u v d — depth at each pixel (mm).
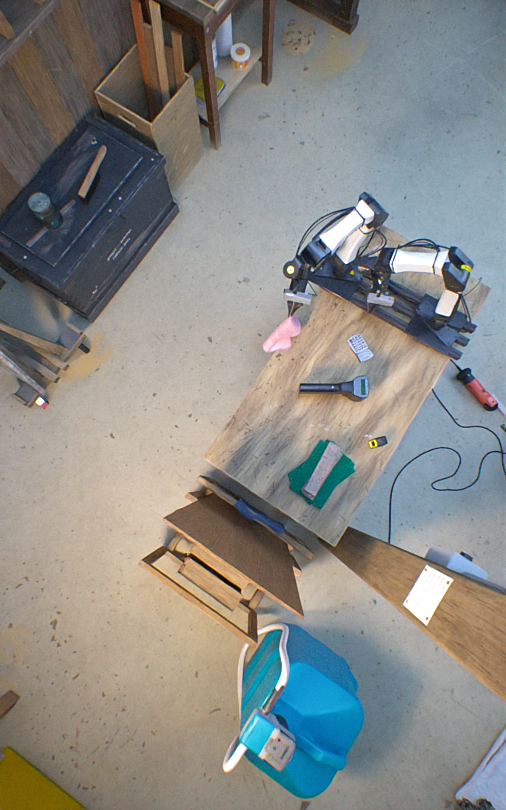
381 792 2201
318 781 1735
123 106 2488
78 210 2187
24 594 2365
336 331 1889
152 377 2573
